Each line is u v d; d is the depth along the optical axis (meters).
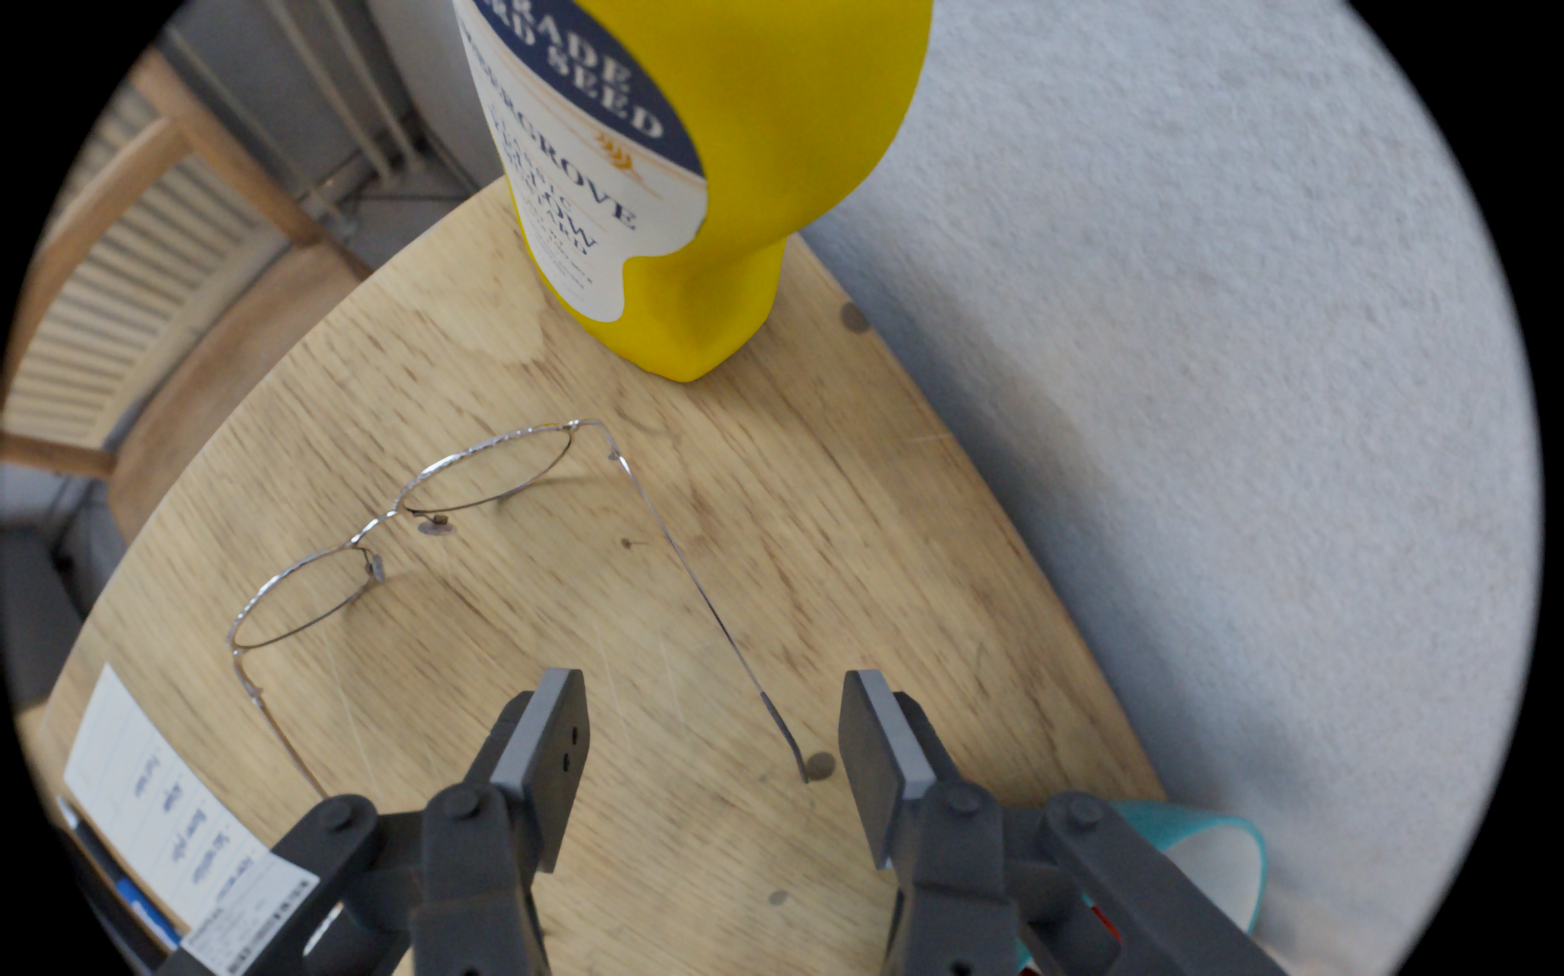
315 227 0.382
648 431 0.174
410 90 0.613
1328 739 0.139
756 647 0.185
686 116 0.052
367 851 0.055
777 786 0.189
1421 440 0.069
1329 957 0.199
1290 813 0.182
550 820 0.080
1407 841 0.110
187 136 0.205
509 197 0.159
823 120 0.052
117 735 0.120
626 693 0.175
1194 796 0.265
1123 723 0.234
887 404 0.195
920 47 0.052
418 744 0.157
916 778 0.078
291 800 0.144
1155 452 0.148
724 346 0.145
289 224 0.349
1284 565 0.125
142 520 0.338
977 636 0.208
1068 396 0.165
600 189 0.077
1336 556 0.106
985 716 0.211
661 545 0.176
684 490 0.178
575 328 0.167
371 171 0.741
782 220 0.070
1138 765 0.240
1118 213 0.105
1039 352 0.163
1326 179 0.059
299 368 0.143
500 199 0.158
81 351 0.383
